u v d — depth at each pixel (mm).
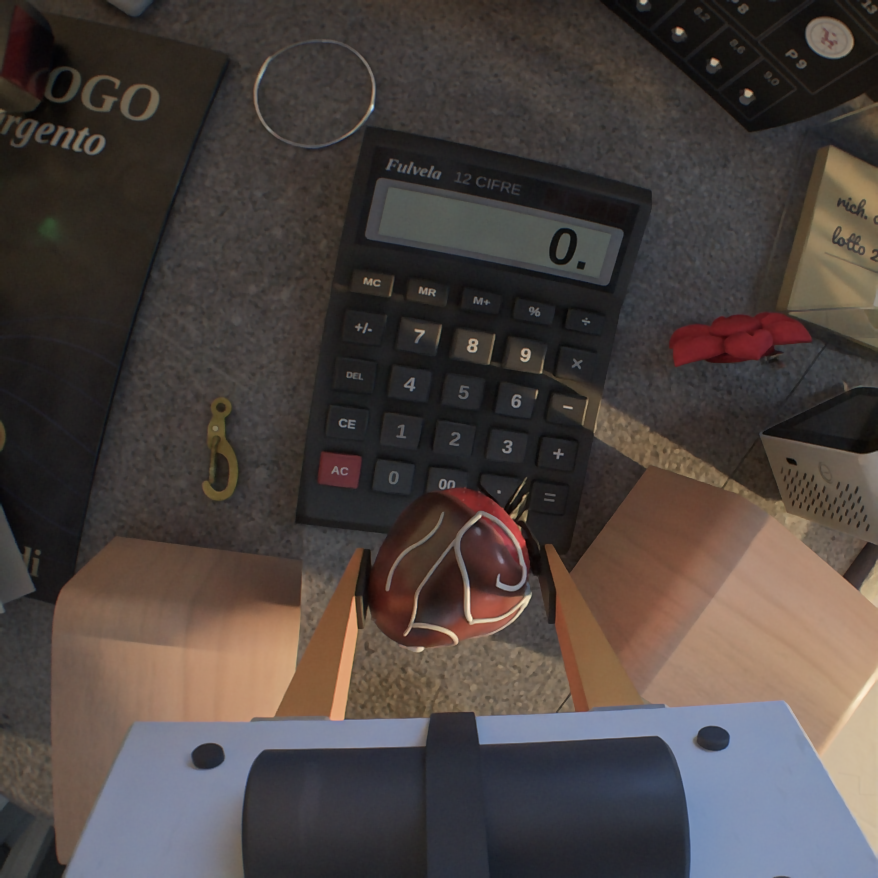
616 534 357
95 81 262
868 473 319
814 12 283
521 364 335
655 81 339
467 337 325
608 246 328
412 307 319
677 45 327
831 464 341
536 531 363
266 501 335
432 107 315
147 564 279
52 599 307
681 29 318
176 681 243
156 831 124
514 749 131
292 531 342
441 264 316
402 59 306
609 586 334
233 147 295
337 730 153
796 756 153
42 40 236
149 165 279
